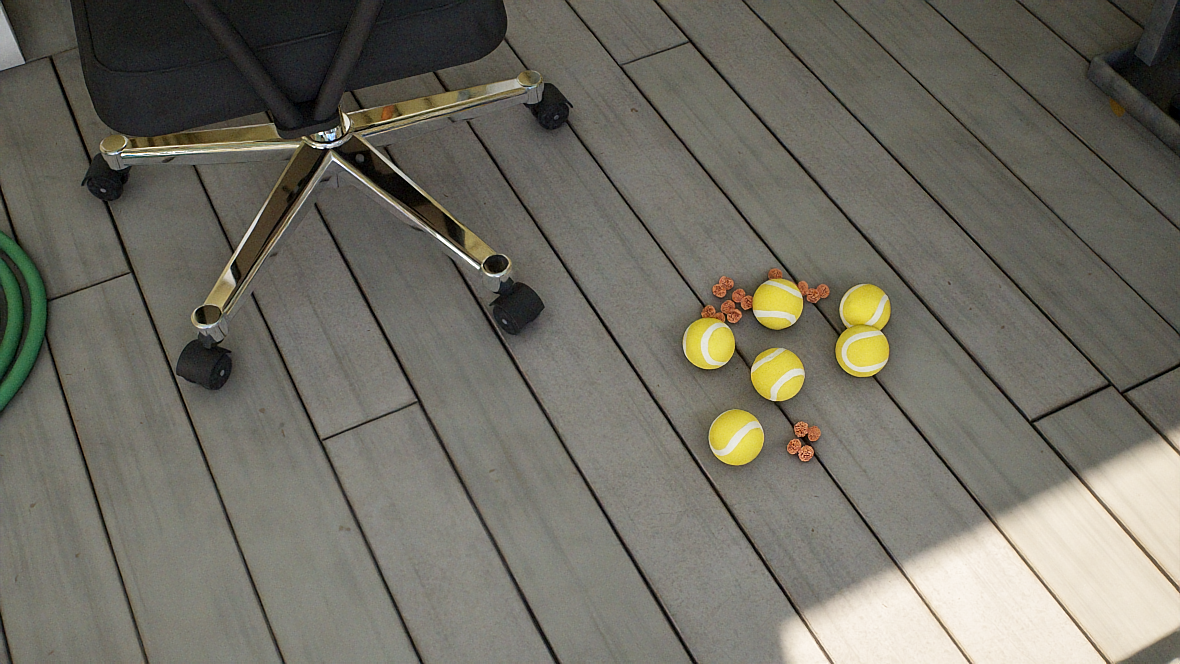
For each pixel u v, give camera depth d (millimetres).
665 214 1854
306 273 1788
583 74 2052
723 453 1545
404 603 1468
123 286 1776
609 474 1576
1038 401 1640
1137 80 2024
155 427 1626
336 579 1488
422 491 1563
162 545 1518
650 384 1662
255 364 1688
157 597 1476
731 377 1668
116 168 1824
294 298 1760
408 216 1700
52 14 2161
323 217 1867
